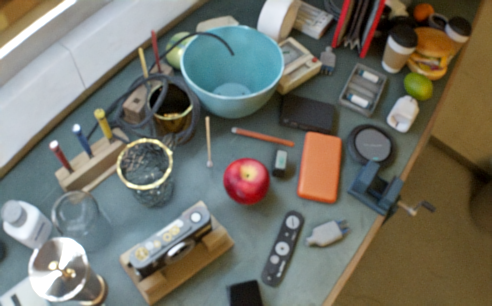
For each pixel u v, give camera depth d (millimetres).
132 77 801
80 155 641
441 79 840
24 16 306
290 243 625
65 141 715
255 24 898
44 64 586
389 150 721
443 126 1652
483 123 1478
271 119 757
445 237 1534
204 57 748
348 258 620
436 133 1711
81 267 454
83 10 630
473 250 1502
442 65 786
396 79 829
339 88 806
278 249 618
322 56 834
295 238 630
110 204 654
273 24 791
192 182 682
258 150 720
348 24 845
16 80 568
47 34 592
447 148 1722
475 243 1519
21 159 690
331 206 668
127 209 651
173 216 648
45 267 453
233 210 658
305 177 676
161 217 646
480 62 1299
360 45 862
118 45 700
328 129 721
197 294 583
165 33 872
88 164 633
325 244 622
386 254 1495
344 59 851
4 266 581
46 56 595
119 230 631
